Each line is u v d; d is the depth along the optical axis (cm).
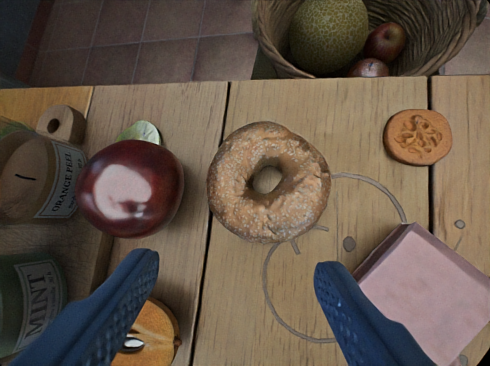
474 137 14.8
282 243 16.4
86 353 5.3
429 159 14.6
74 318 6.0
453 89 15.6
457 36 29.2
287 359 15.0
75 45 138.8
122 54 127.9
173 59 118.4
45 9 147.5
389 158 15.8
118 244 19.6
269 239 14.7
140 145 14.5
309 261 15.8
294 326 15.2
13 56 133.7
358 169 16.1
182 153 19.7
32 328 14.7
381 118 16.4
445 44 32.8
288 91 18.5
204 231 18.0
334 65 42.1
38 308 15.1
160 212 14.2
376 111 16.5
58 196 16.1
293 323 15.3
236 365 15.6
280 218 14.1
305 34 39.8
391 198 15.2
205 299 17.0
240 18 113.1
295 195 14.1
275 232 14.4
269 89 18.9
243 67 107.4
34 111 25.3
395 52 41.9
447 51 28.7
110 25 134.7
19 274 14.9
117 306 6.7
